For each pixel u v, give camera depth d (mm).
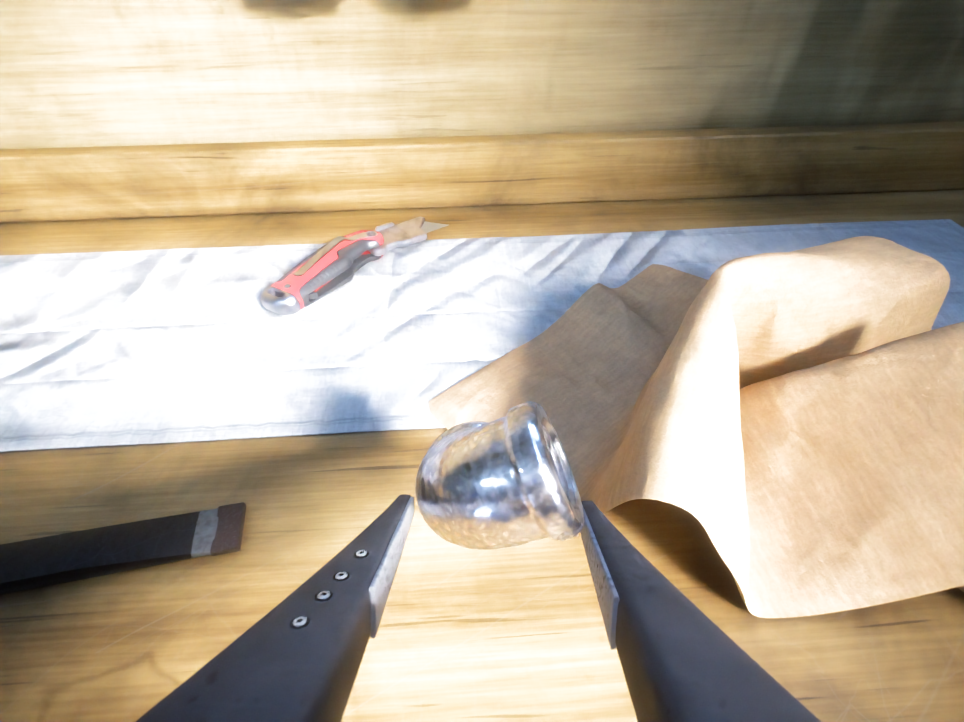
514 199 485
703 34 428
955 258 417
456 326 357
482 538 137
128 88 428
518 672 203
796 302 242
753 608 216
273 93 437
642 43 429
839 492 231
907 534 214
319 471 272
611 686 200
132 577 232
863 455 228
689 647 92
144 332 354
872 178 494
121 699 197
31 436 289
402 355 334
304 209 479
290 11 399
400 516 147
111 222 470
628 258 420
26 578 221
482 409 291
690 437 184
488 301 378
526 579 230
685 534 245
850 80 460
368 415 299
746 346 261
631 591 110
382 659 207
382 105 450
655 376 216
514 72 438
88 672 204
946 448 212
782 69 450
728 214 475
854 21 428
